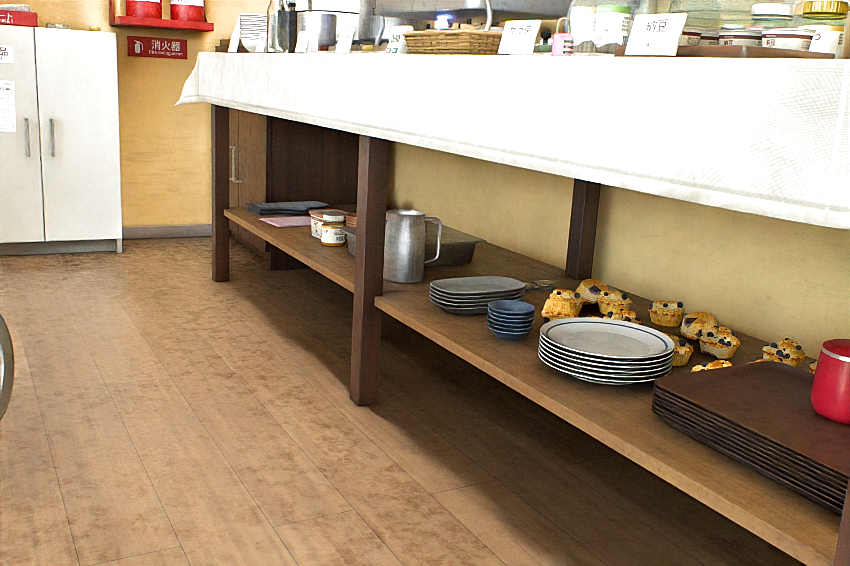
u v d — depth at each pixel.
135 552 1.321
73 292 2.760
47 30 3.041
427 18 2.315
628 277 2.145
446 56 1.432
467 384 2.131
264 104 2.287
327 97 1.900
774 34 1.078
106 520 1.408
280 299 2.817
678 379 1.291
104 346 2.258
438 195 2.969
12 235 3.146
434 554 1.362
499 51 1.375
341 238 2.410
